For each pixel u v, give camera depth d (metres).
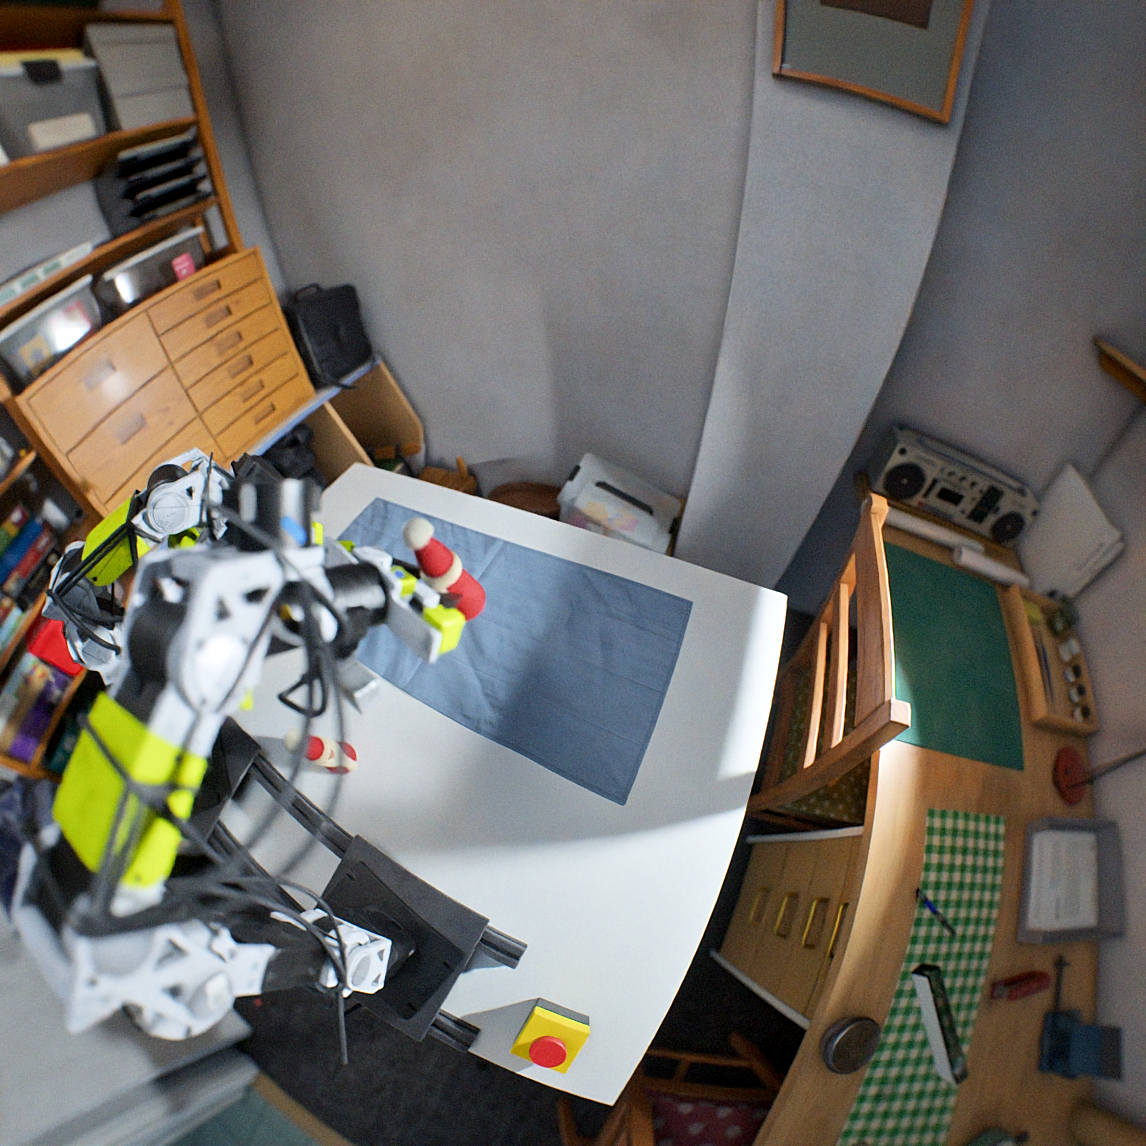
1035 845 0.327
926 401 0.765
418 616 0.279
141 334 0.535
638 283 0.892
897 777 0.506
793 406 0.738
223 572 0.147
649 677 0.575
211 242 0.823
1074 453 0.555
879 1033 0.213
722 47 0.350
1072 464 0.576
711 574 0.690
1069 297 0.339
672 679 0.572
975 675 0.593
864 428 0.915
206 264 0.839
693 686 0.563
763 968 0.554
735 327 0.669
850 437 0.724
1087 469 0.546
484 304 1.091
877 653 0.413
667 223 0.742
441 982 0.286
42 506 0.566
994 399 0.642
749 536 1.063
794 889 0.646
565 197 0.764
